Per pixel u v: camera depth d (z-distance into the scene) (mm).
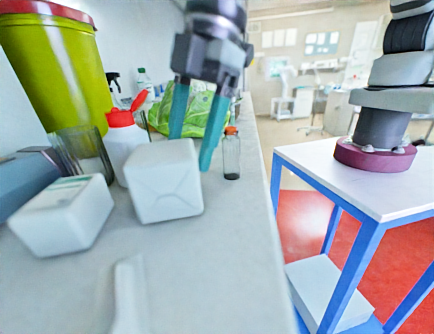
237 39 197
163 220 225
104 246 201
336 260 1232
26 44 329
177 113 256
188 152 212
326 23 4357
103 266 179
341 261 1223
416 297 590
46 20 322
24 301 154
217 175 329
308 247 1337
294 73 4525
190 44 178
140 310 141
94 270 176
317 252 1295
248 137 516
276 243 191
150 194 206
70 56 361
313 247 1334
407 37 356
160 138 567
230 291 150
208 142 222
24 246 209
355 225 1492
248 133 551
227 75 201
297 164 520
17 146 329
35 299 155
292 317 134
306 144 641
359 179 420
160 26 1216
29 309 148
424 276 559
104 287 159
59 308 147
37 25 321
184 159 197
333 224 885
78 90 385
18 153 294
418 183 391
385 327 712
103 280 165
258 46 4764
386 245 1308
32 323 139
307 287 786
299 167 513
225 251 185
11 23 312
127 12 879
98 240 209
